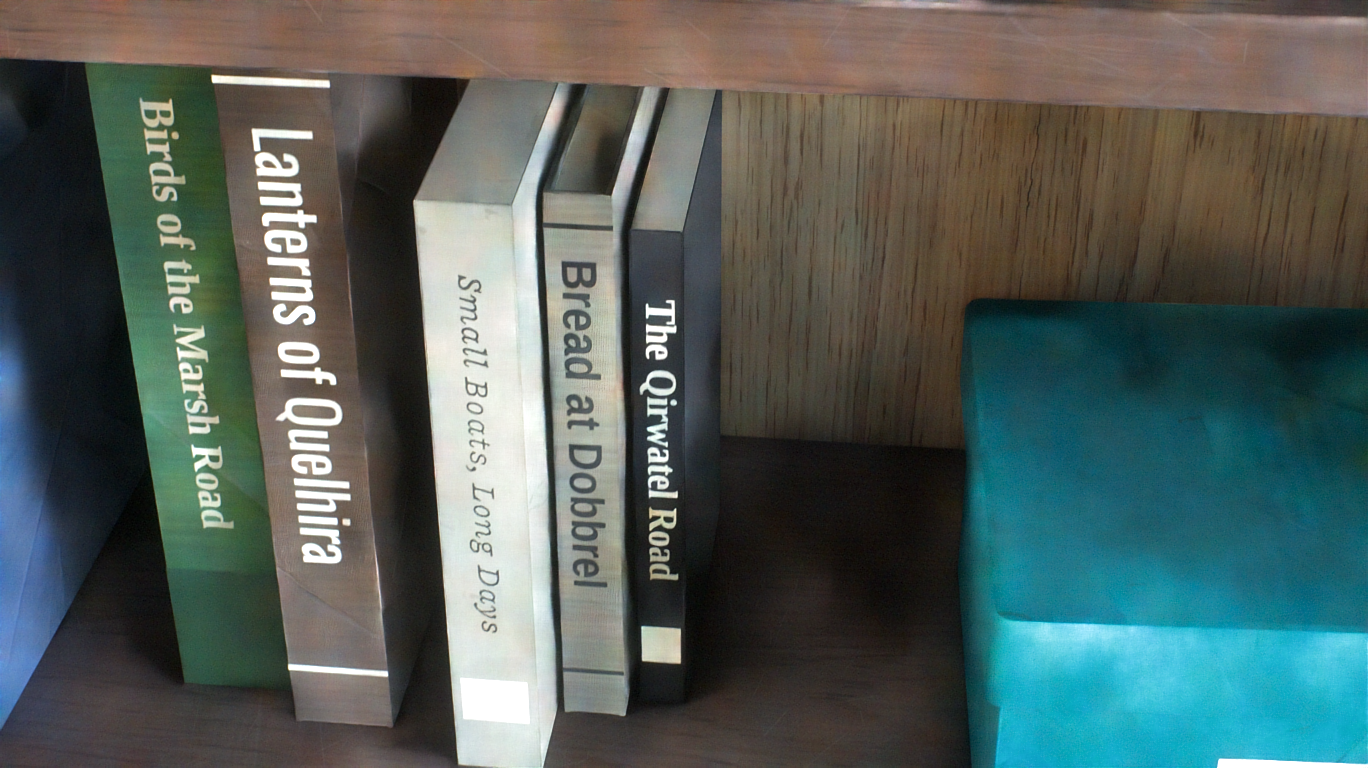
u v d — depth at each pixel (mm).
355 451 658
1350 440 655
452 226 596
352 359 640
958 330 821
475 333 613
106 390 793
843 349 831
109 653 749
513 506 643
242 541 701
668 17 460
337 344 638
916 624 758
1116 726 607
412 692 731
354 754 705
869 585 777
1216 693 594
